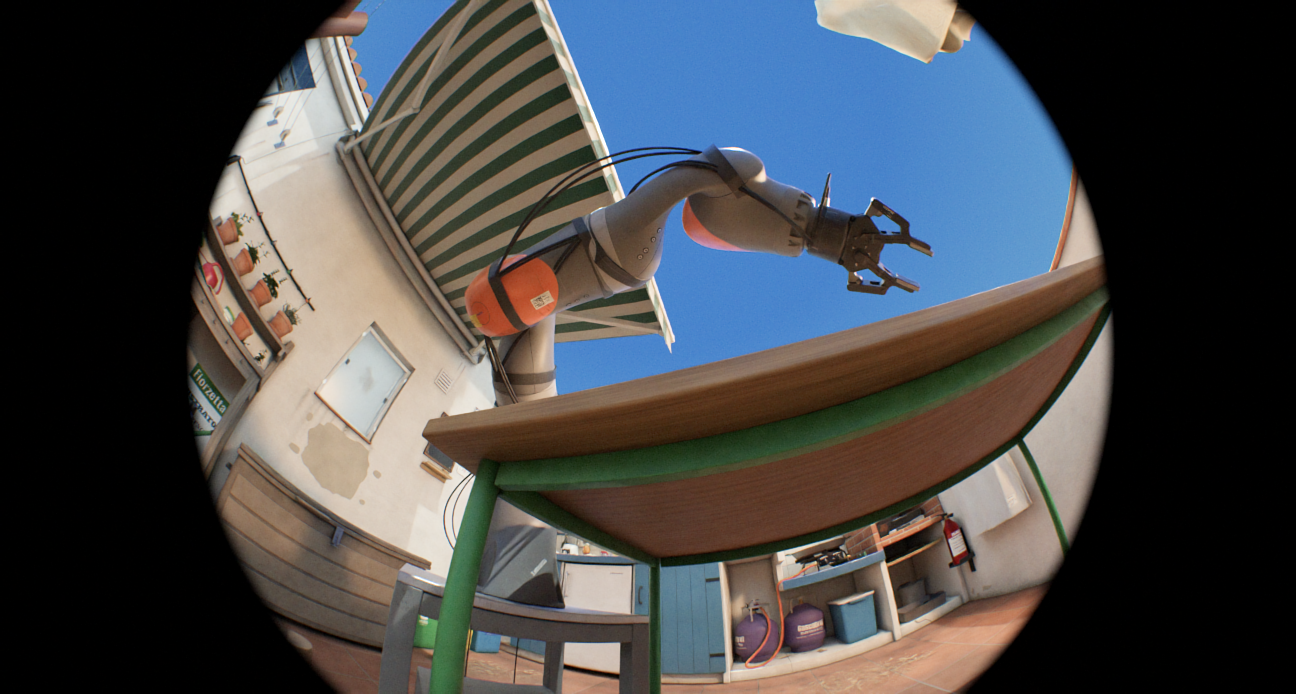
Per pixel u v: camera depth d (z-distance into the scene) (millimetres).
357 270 1292
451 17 538
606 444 247
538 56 757
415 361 1752
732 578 1807
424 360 1842
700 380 202
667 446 241
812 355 184
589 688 834
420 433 1651
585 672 1104
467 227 1473
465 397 2204
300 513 441
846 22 542
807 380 192
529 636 265
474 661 821
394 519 1200
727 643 1080
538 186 1224
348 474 1001
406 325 1713
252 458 304
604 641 322
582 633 314
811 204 307
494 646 1141
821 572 1196
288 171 601
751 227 344
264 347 602
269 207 536
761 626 1205
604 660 1131
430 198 1359
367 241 1368
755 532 517
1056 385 260
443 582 298
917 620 707
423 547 1315
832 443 200
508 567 384
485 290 368
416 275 1853
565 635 297
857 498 431
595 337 1908
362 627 426
